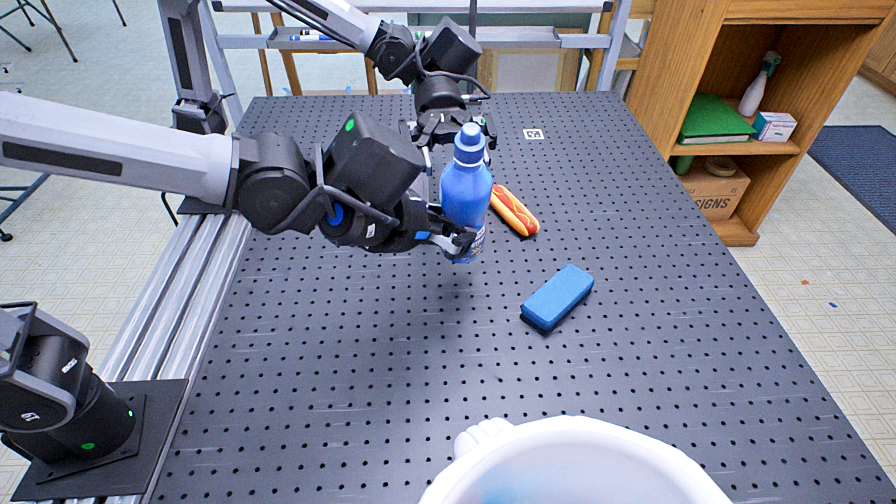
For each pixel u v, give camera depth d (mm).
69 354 455
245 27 3602
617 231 856
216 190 352
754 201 1807
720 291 753
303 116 1154
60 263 1758
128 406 541
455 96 667
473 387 624
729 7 1239
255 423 585
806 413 603
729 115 1656
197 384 623
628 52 2166
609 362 654
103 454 511
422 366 646
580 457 381
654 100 1628
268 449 561
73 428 467
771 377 640
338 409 599
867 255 1839
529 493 429
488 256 805
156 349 626
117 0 4047
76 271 1729
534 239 839
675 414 600
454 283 759
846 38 1393
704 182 1740
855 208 2054
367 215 420
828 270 1777
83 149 305
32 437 470
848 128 2559
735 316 716
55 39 3380
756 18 1267
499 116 1166
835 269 1781
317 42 1310
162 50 3255
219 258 753
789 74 1619
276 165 357
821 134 2509
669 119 1526
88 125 314
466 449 390
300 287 749
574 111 1189
